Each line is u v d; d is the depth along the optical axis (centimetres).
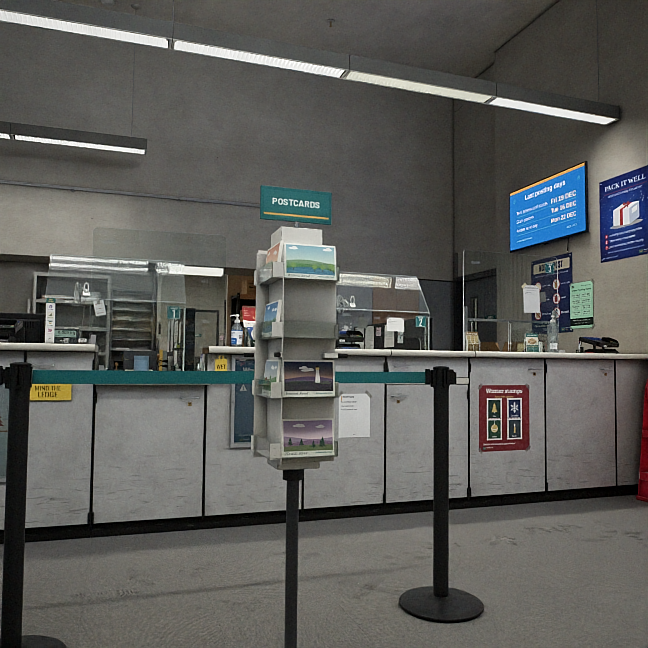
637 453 463.8
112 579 274.6
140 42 394.9
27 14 360.6
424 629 226.7
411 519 386.6
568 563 303.3
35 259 648.1
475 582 276.1
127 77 663.4
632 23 498.6
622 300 501.5
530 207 606.0
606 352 456.9
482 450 419.0
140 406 347.0
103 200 648.8
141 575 280.3
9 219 617.8
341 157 741.8
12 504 197.2
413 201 771.1
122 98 660.5
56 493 330.3
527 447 431.2
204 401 360.0
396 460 397.5
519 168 637.8
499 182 671.1
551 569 294.3
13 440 198.3
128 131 660.9
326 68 429.6
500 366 427.3
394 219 761.0
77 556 305.9
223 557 307.7
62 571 283.9
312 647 211.5
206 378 222.8
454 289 779.9
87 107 648.2
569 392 445.7
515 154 644.9
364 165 751.3
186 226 676.2
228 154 695.9
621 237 504.1
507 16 616.1
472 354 410.0
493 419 423.1
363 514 392.3
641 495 447.8
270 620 233.3
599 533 357.7
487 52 688.7
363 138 752.8
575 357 438.6
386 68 437.2
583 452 447.1
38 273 626.7
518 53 644.4
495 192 701.9
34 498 326.6
